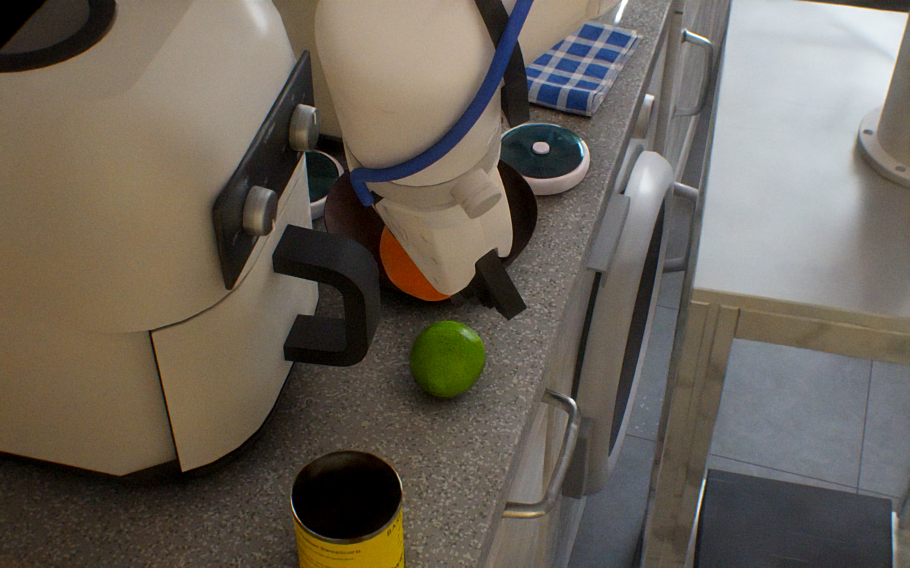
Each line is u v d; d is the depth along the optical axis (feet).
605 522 6.807
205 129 2.716
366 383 3.489
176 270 2.766
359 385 3.484
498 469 3.293
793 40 4.448
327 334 3.328
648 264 6.210
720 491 5.928
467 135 1.918
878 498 5.907
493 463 3.306
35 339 2.899
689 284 5.439
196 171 2.690
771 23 4.519
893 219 3.819
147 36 2.820
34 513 3.194
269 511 3.201
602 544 6.713
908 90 3.807
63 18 2.867
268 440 3.354
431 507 3.211
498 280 2.382
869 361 7.599
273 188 3.016
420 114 1.782
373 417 3.408
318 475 2.992
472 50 1.745
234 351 3.038
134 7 2.898
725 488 5.940
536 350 3.575
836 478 7.013
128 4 2.906
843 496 5.913
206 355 2.971
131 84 2.700
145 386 3.020
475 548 3.129
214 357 2.992
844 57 4.381
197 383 3.004
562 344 4.170
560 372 4.260
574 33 4.587
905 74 3.801
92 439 3.106
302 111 3.051
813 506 5.874
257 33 2.937
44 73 2.725
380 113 1.788
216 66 2.804
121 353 2.926
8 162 2.626
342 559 2.861
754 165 3.987
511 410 3.427
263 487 3.251
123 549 3.123
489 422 3.399
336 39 1.749
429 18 1.743
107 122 2.631
